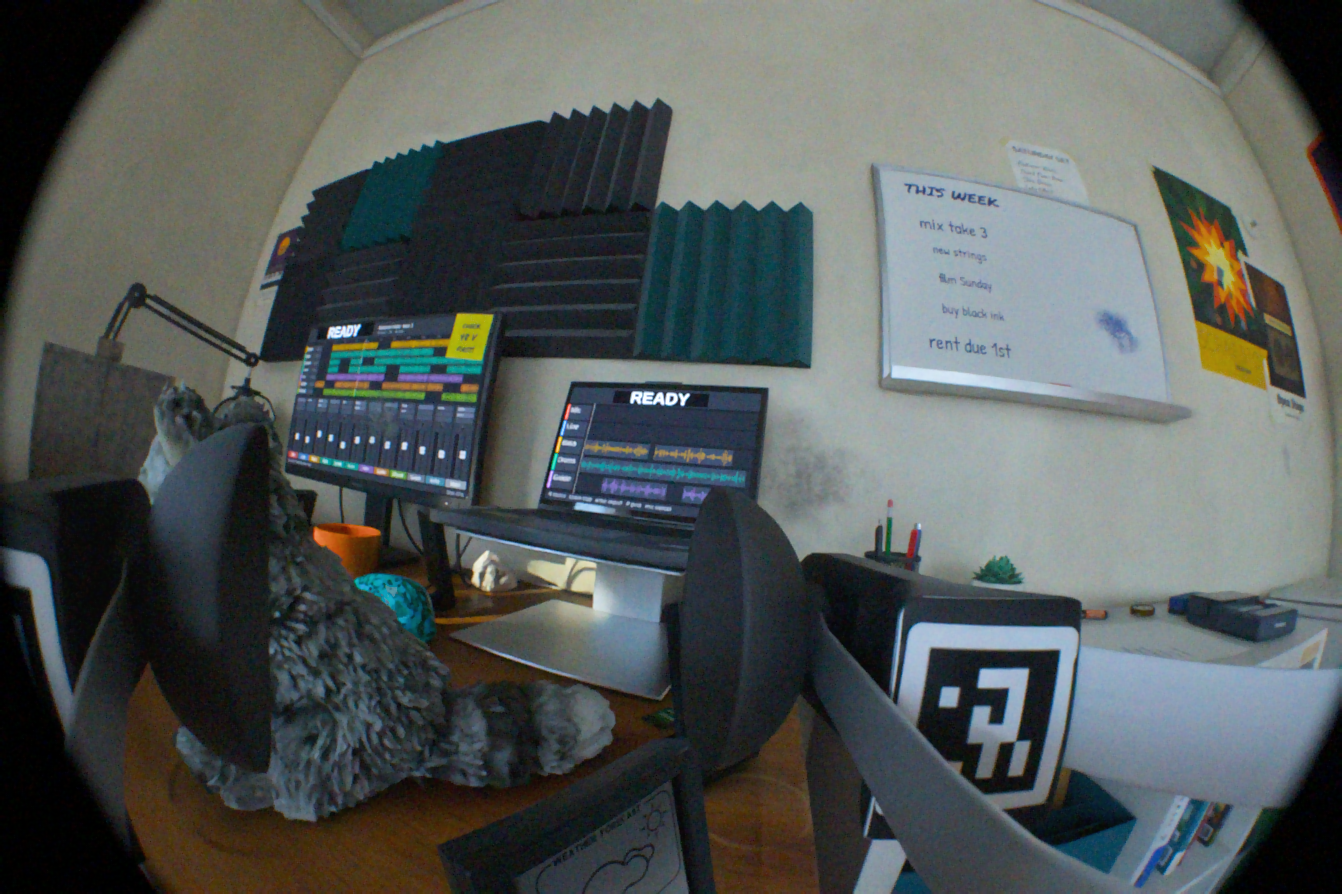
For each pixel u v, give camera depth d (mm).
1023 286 659
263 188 1002
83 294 409
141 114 383
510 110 924
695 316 739
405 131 999
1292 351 487
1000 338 657
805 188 761
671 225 765
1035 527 618
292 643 140
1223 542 516
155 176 551
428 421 642
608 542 375
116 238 483
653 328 734
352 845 113
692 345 733
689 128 822
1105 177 658
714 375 740
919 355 678
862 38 798
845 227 739
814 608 57
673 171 811
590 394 691
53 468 204
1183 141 614
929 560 645
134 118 363
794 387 716
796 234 709
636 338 747
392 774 163
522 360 803
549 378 788
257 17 615
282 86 895
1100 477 604
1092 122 676
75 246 327
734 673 67
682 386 661
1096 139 670
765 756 268
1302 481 448
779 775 244
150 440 416
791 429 708
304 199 1062
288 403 923
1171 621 410
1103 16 697
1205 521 536
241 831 81
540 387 789
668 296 754
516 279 807
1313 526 412
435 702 195
